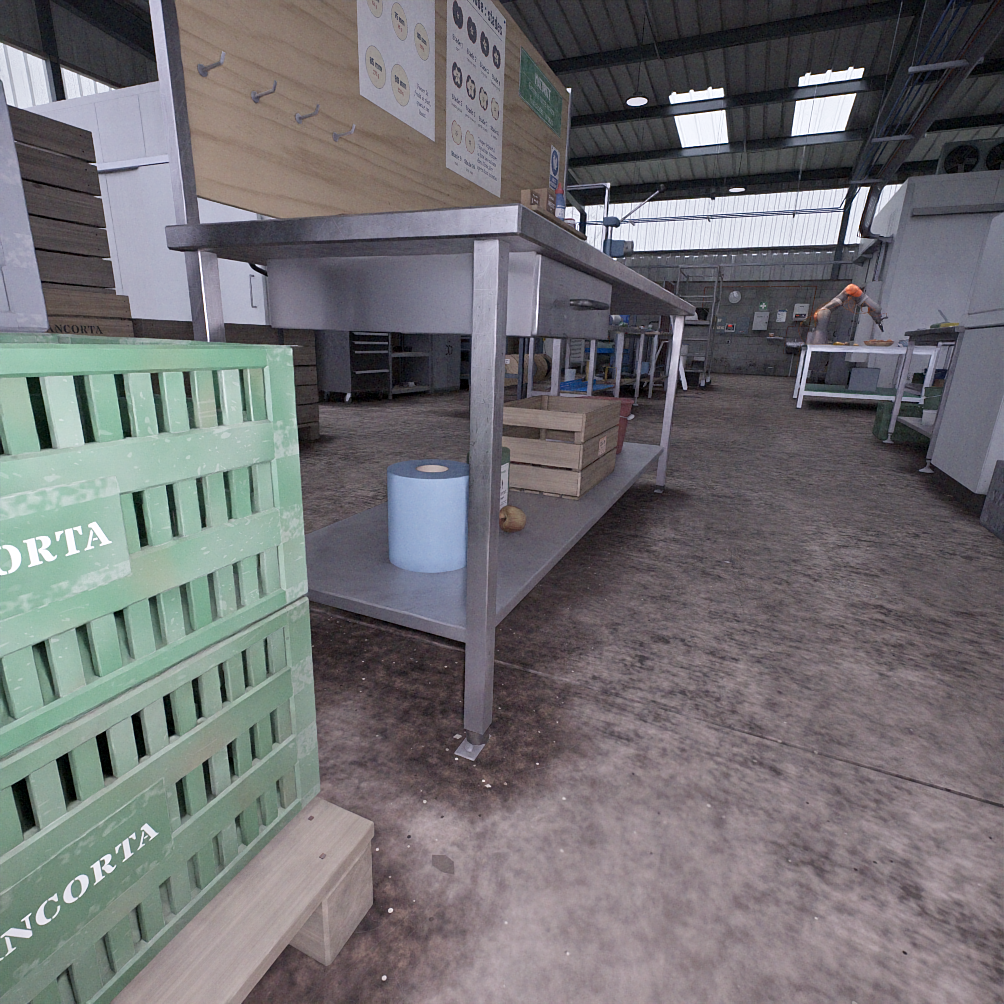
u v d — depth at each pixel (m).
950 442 3.084
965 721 1.168
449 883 0.782
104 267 2.580
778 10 8.686
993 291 2.840
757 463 3.679
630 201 16.066
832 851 0.854
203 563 0.535
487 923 0.731
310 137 1.278
